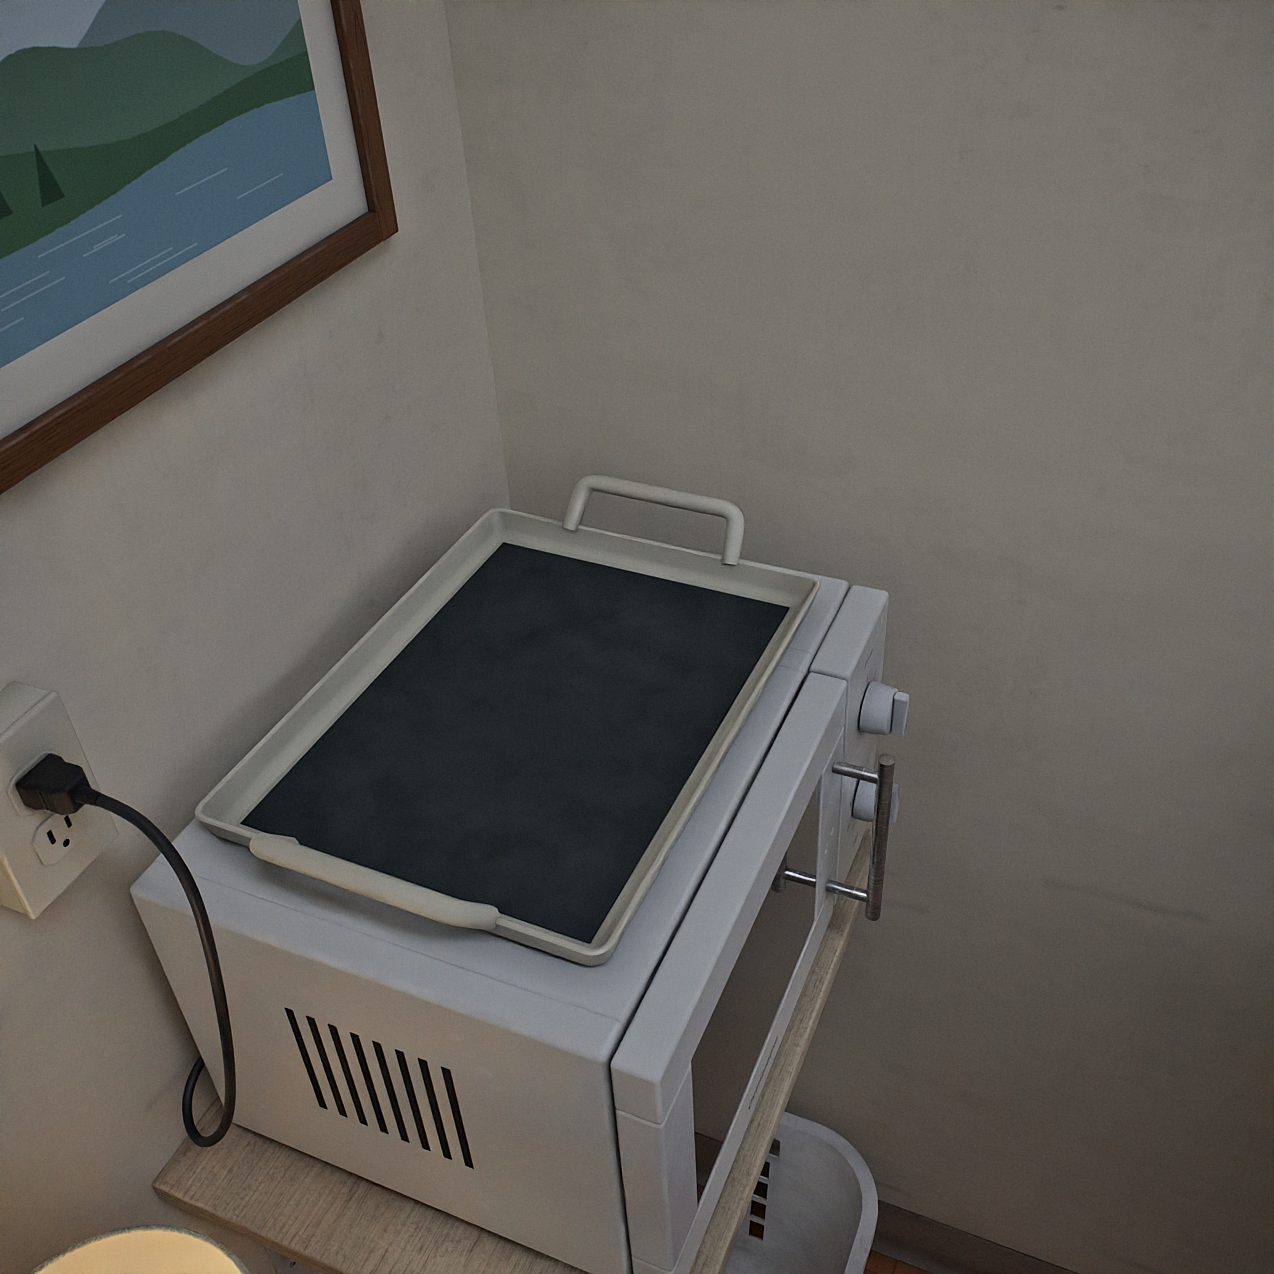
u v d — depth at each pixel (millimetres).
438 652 949
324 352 907
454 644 956
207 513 830
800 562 1120
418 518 1070
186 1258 740
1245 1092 1281
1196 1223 1434
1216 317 862
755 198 943
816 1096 1588
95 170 675
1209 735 1055
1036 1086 1406
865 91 868
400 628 967
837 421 1024
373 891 704
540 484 1188
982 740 1154
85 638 755
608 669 925
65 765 688
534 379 1120
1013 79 827
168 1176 924
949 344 949
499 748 864
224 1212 901
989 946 1307
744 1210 898
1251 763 1055
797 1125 1573
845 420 1021
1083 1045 1337
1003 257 896
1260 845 1099
